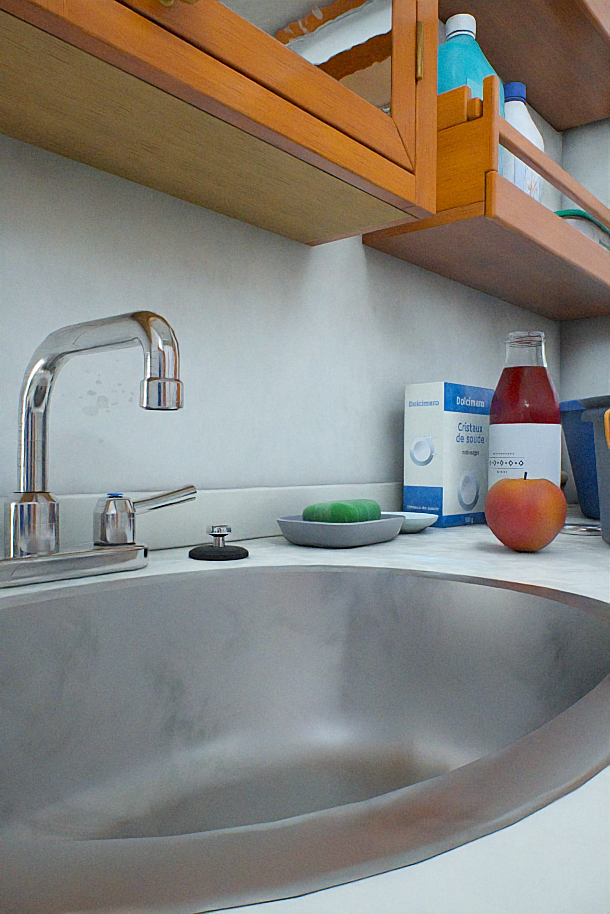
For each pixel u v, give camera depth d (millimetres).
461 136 741
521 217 765
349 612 481
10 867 132
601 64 1060
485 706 424
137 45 401
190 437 631
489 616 432
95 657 400
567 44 1010
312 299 758
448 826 149
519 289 1039
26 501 437
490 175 719
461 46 797
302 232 709
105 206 562
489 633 430
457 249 844
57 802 368
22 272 510
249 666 465
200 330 639
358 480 825
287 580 481
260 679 467
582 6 919
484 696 426
